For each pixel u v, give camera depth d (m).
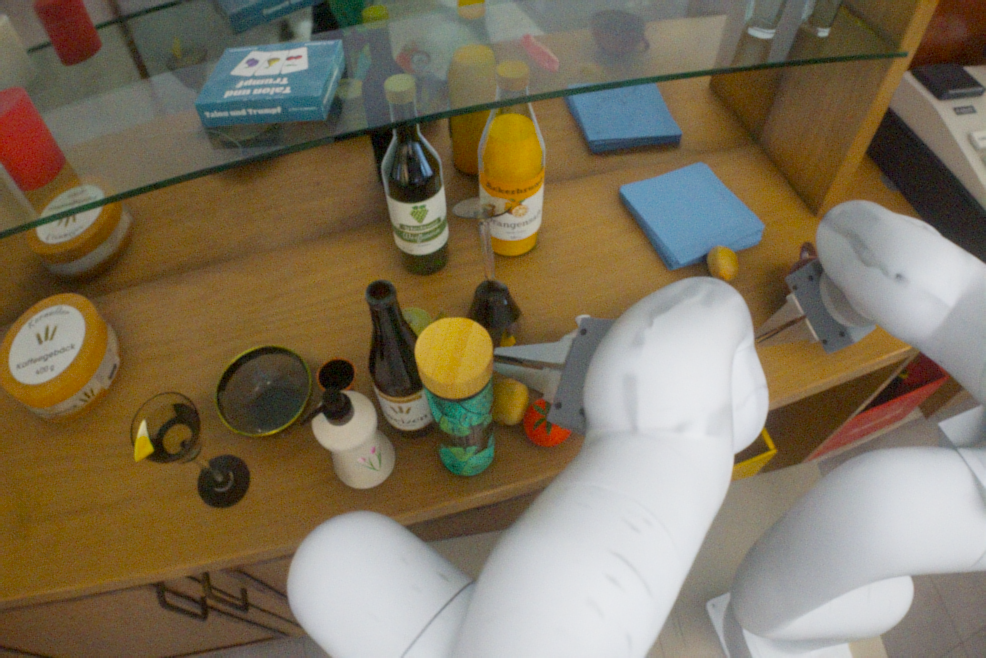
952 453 0.314
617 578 0.213
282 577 0.843
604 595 0.208
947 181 0.862
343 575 0.281
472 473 0.698
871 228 0.421
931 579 1.400
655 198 0.928
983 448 0.321
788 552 0.381
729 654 0.656
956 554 0.288
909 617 1.350
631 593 0.212
